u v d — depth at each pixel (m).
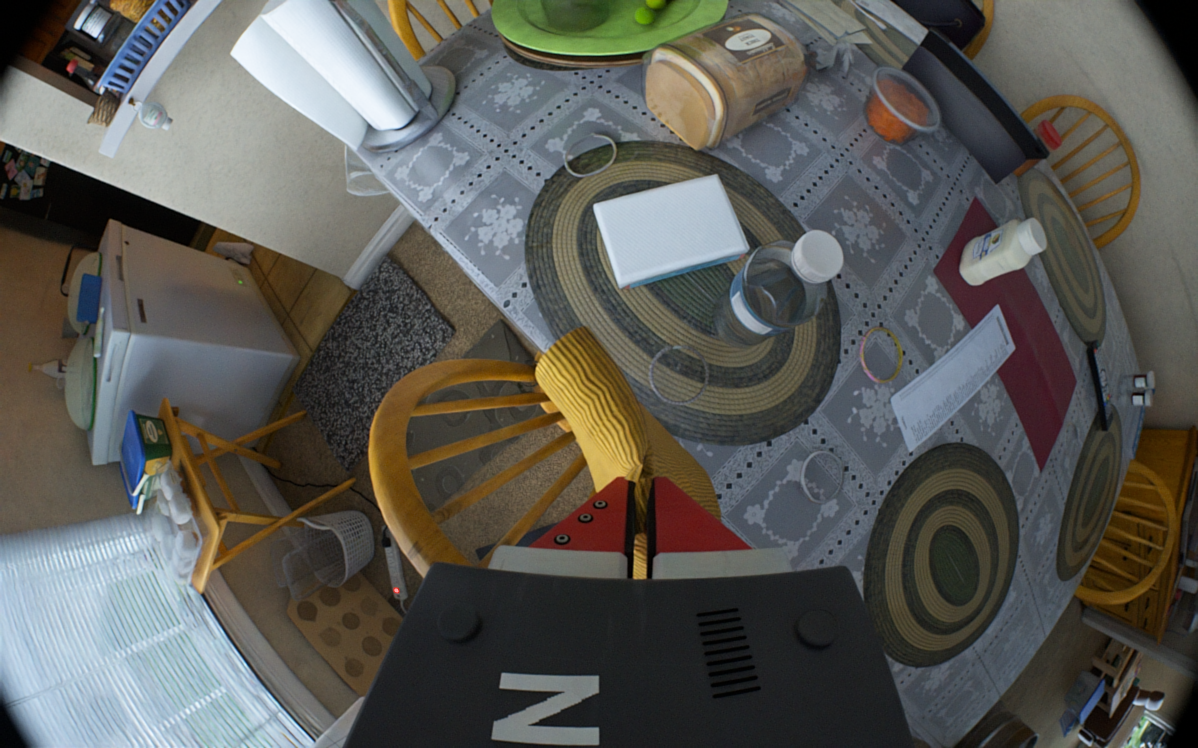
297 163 0.719
